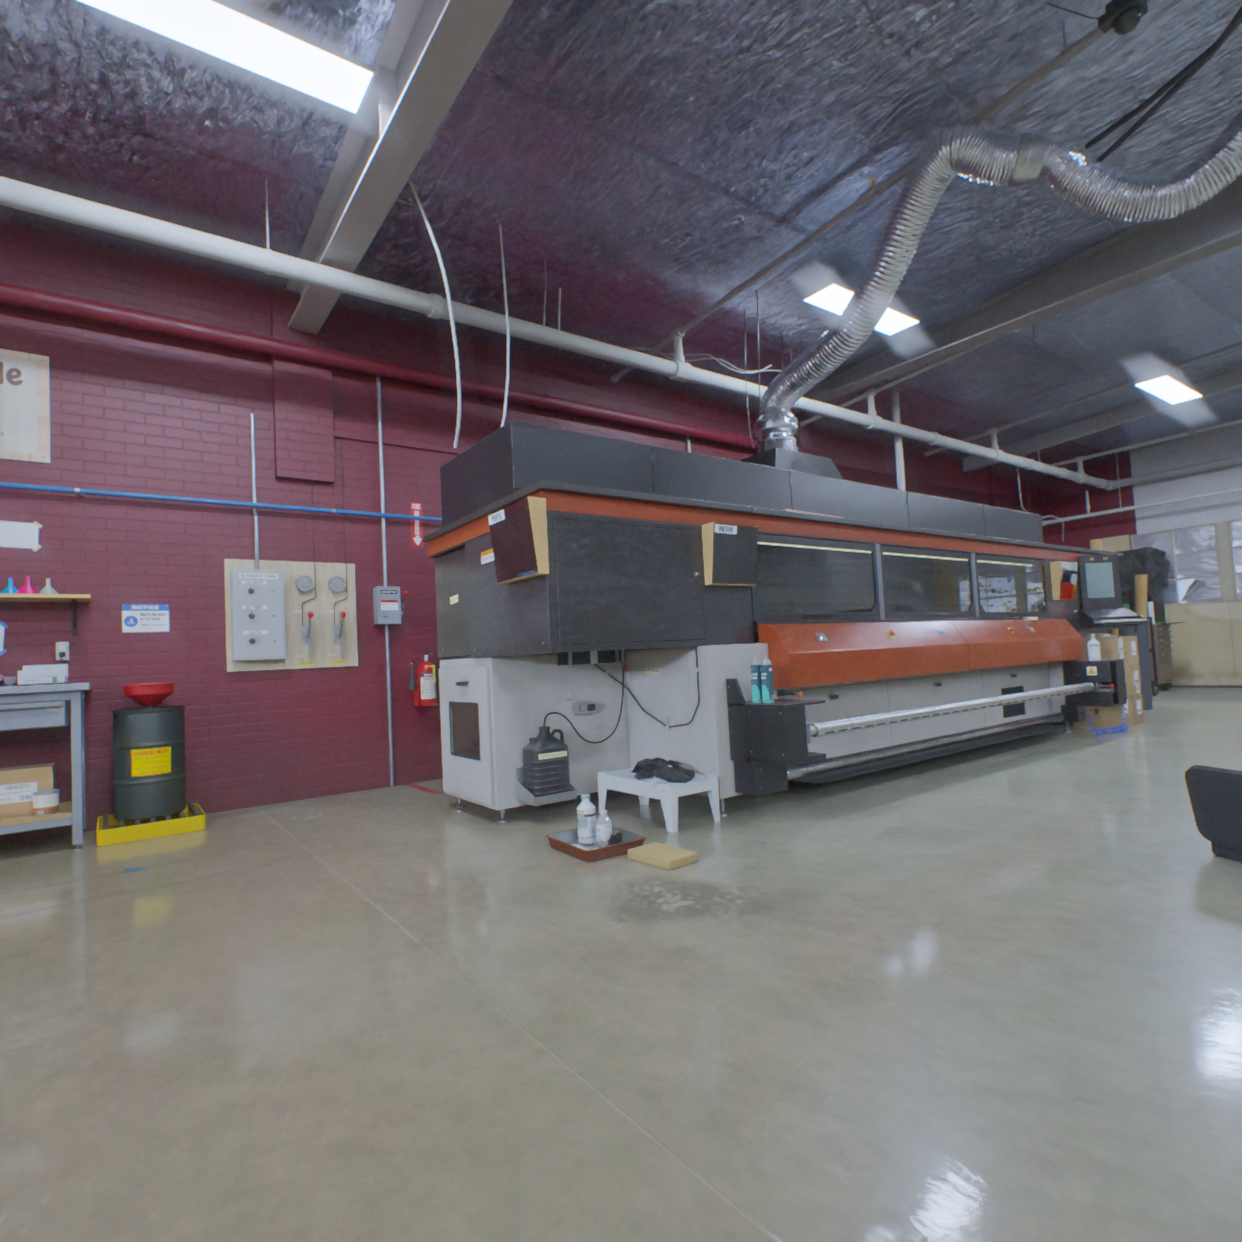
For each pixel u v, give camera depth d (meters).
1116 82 3.897
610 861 3.050
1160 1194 1.095
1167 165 4.607
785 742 3.481
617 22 3.294
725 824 3.605
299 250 4.690
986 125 3.821
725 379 6.132
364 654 5.278
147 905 2.771
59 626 4.227
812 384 5.314
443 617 4.444
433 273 5.064
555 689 4.102
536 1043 1.621
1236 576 10.264
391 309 5.468
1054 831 3.164
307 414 5.100
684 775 3.638
